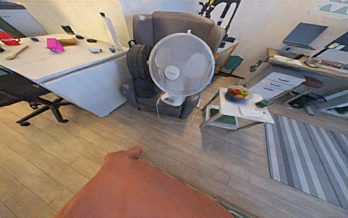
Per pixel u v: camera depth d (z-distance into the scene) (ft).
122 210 1.047
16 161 2.654
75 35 3.351
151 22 2.440
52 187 2.389
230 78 6.831
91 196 1.100
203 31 2.400
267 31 4.491
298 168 3.234
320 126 4.620
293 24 4.029
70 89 2.175
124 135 3.418
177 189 1.544
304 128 4.417
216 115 2.686
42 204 2.194
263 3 3.903
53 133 3.231
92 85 2.541
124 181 1.248
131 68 2.157
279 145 3.728
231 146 3.533
